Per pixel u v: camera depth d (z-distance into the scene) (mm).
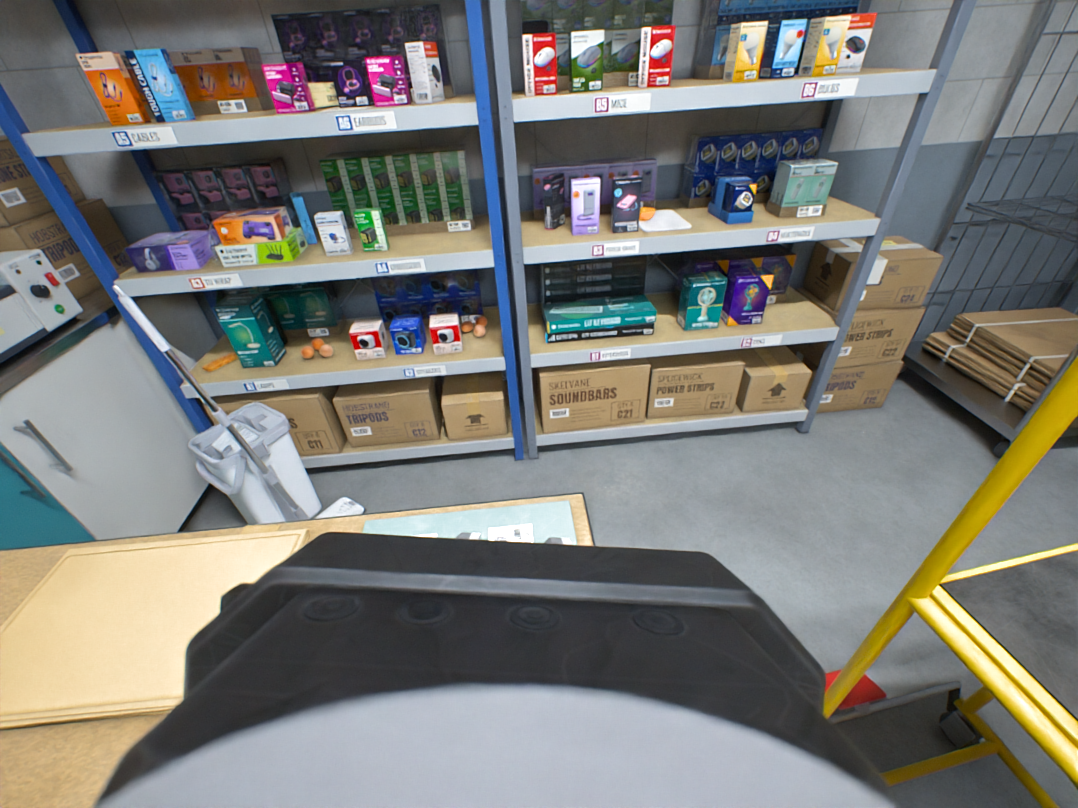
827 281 1856
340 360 1692
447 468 1929
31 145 1165
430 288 1786
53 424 1231
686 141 1684
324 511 1755
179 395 1624
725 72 1306
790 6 1337
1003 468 457
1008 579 590
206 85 1346
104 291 1545
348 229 1574
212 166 1477
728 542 1565
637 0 1289
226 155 1594
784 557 1508
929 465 1795
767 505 1682
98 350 1385
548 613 78
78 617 510
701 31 1456
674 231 1468
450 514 610
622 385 1784
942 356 2061
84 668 465
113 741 423
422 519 606
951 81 1640
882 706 1043
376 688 56
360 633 69
